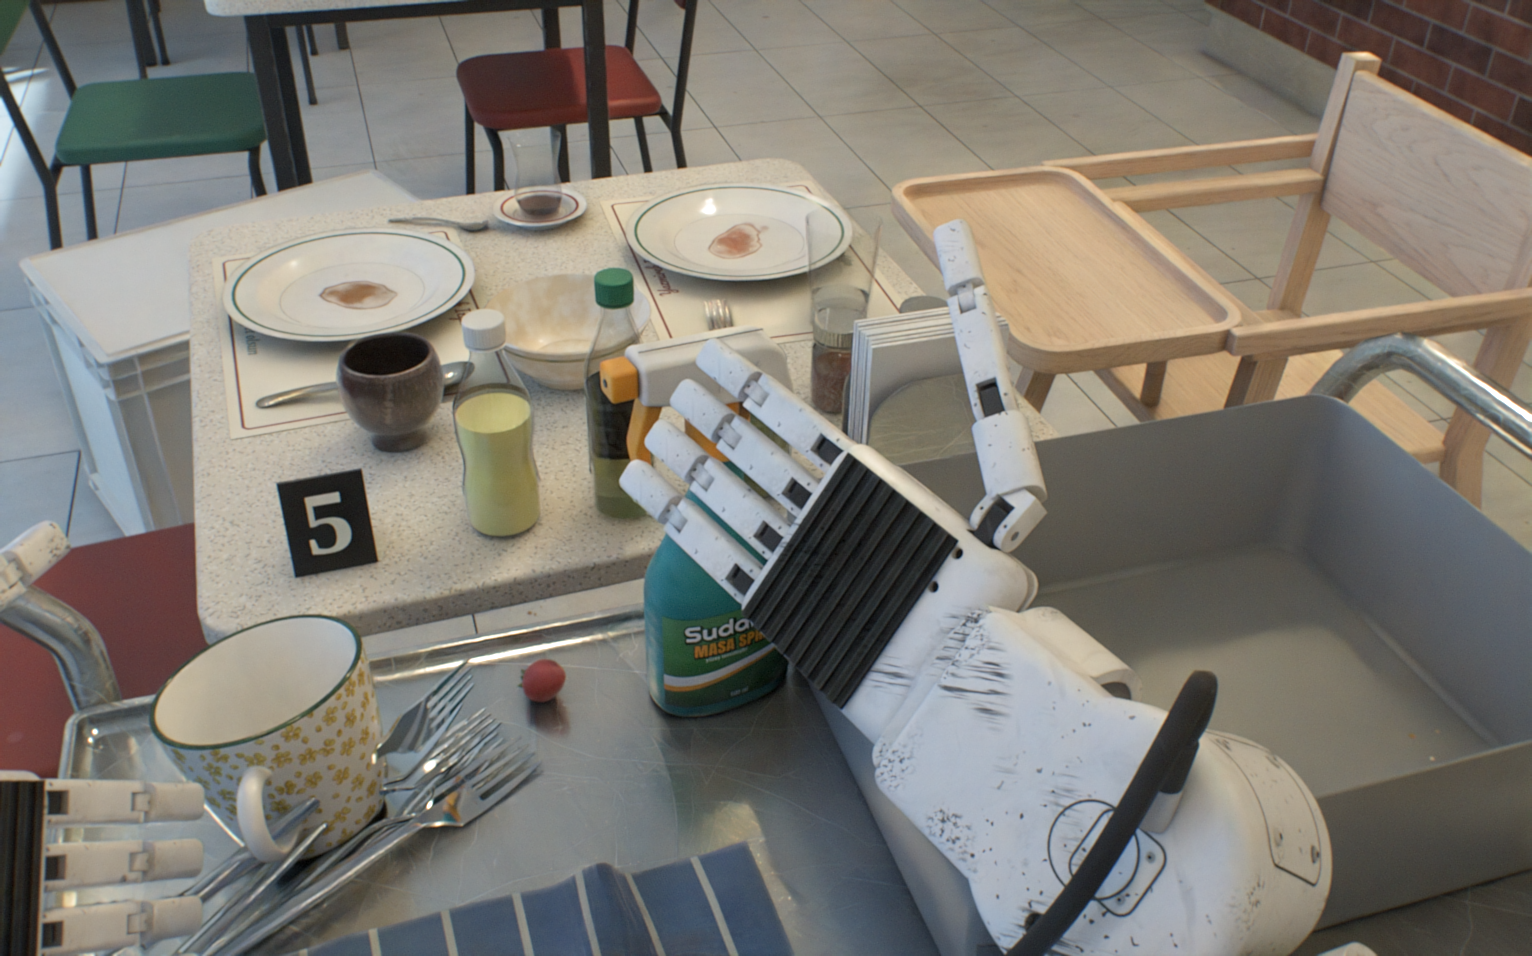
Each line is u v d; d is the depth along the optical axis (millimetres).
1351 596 858
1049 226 1509
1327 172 1669
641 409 667
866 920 662
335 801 658
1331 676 804
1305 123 3878
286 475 1124
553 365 1188
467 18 4581
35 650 1366
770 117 3867
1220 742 403
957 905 602
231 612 985
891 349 1069
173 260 2155
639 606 831
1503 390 836
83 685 750
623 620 830
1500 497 2405
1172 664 810
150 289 2075
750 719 771
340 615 987
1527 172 1374
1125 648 821
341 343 1300
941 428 1112
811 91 4044
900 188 1549
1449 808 625
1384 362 906
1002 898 389
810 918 663
